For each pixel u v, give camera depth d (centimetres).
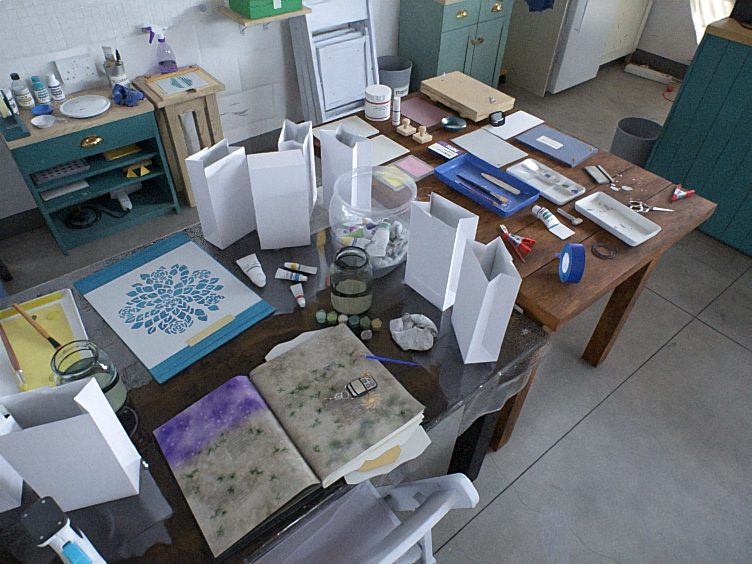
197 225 151.7
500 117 195.3
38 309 125.5
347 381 108.9
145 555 87.5
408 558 119.2
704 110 252.0
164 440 100.9
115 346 119.1
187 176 272.6
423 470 179.9
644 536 165.9
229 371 114.9
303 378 109.1
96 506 93.1
